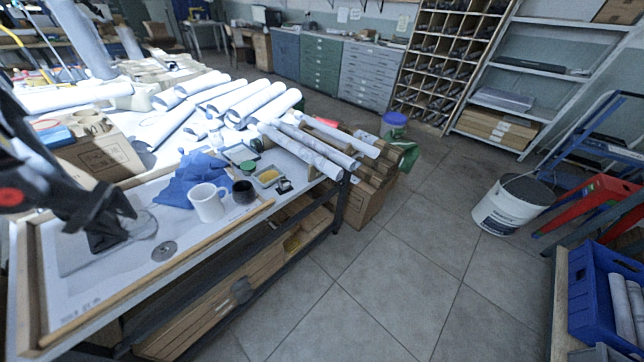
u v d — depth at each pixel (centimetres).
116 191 45.7
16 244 59.3
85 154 65.9
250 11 501.2
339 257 142.8
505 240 160.5
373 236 157.0
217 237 62.3
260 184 80.9
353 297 124.0
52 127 69.7
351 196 145.0
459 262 144.6
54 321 45.4
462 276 137.2
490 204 158.9
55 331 42.8
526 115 221.1
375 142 135.5
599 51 197.7
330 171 77.3
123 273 53.7
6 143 34.7
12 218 60.3
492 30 209.5
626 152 172.4
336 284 129.1
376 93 305.6
